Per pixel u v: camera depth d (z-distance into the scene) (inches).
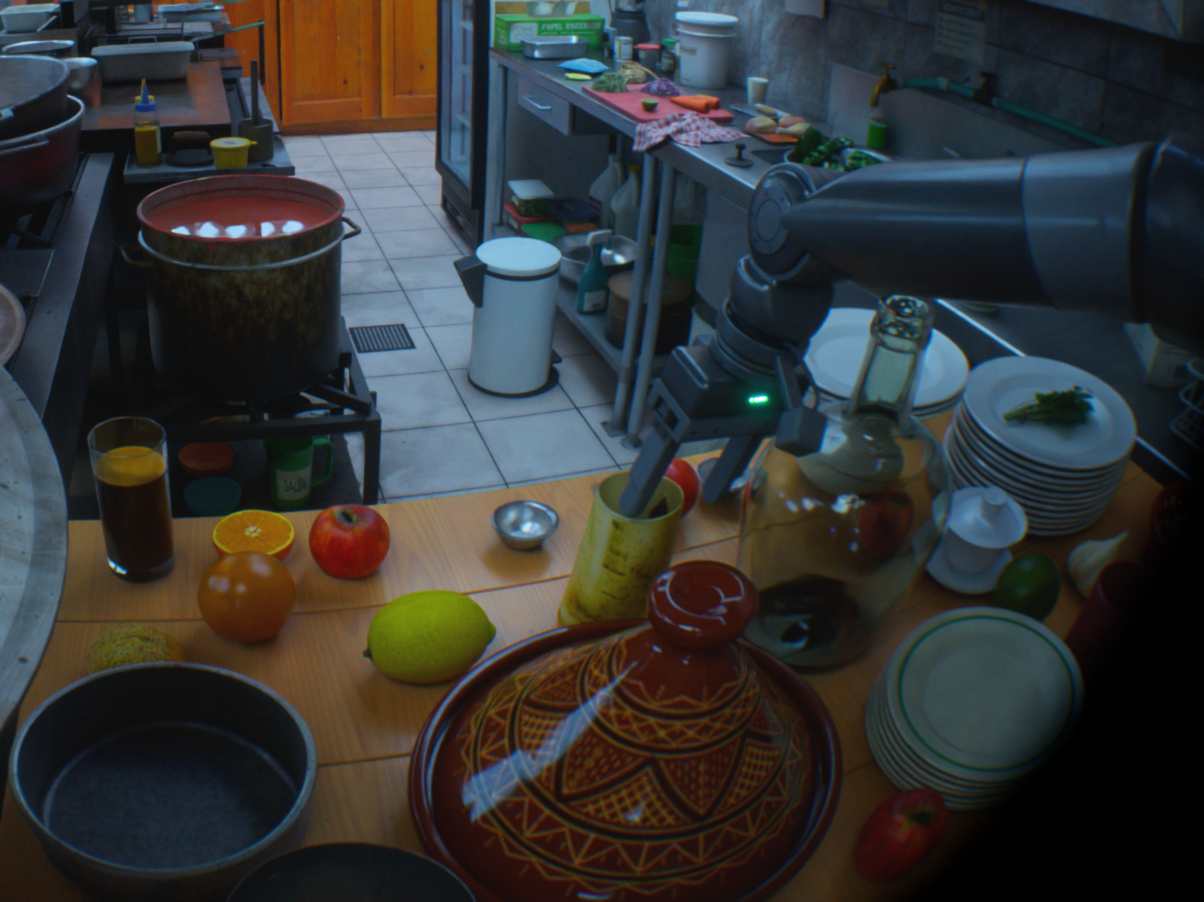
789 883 13.47
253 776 20.49
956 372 26.39
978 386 28.08
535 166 146.28
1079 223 10.27
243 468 84.97
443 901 14.00
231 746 21.63
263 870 14.74
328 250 71.20
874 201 16.00
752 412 20.94
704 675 15.17
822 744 16.21
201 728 22.28
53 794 19.59
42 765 19.73
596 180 139.50
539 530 30.34
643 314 96.72
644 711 15.31
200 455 86.39
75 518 79.54
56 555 10.83
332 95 228.58
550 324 105.77
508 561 29.21
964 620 18.47
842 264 16.97
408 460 95.47
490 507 32.45
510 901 14.20
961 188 13.59
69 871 16.32
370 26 226.00
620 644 17.30
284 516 32.83
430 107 232.15
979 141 62.30
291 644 26.03
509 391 106.64
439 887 14.20
